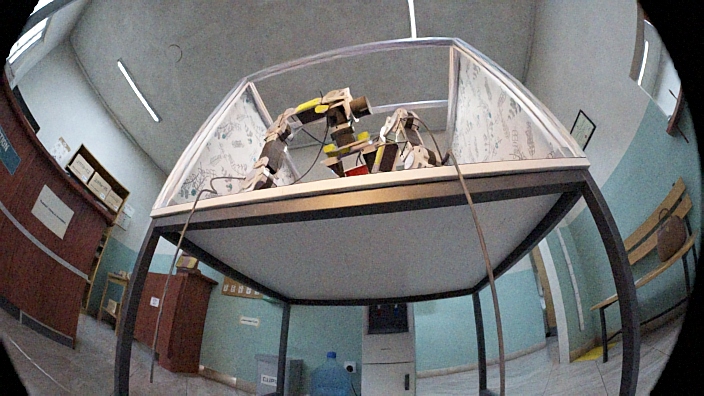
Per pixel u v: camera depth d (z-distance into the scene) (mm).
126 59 1497
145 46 1461
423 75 2009
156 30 1348
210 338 1653
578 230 1273
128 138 2524
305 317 1653
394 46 842
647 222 385
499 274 723
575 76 925
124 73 1593
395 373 1004
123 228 2431
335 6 1468
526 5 1004
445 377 1951
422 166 478
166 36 1455
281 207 394
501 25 1318
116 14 913
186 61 1785
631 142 502
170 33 1441
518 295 2388
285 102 2378
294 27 1642
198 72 1935
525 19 1145
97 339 863
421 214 434
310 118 739
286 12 1504
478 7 1242
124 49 1370
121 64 1497
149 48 1503
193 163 655
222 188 858
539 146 451
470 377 1659
